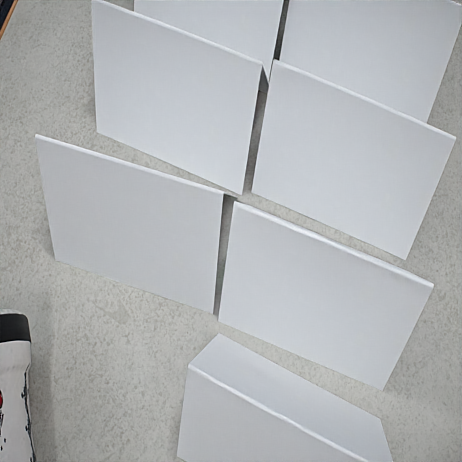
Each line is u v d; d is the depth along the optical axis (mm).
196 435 401
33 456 386
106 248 450
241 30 499
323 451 349
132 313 466
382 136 418
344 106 415
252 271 415
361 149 431
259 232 391
